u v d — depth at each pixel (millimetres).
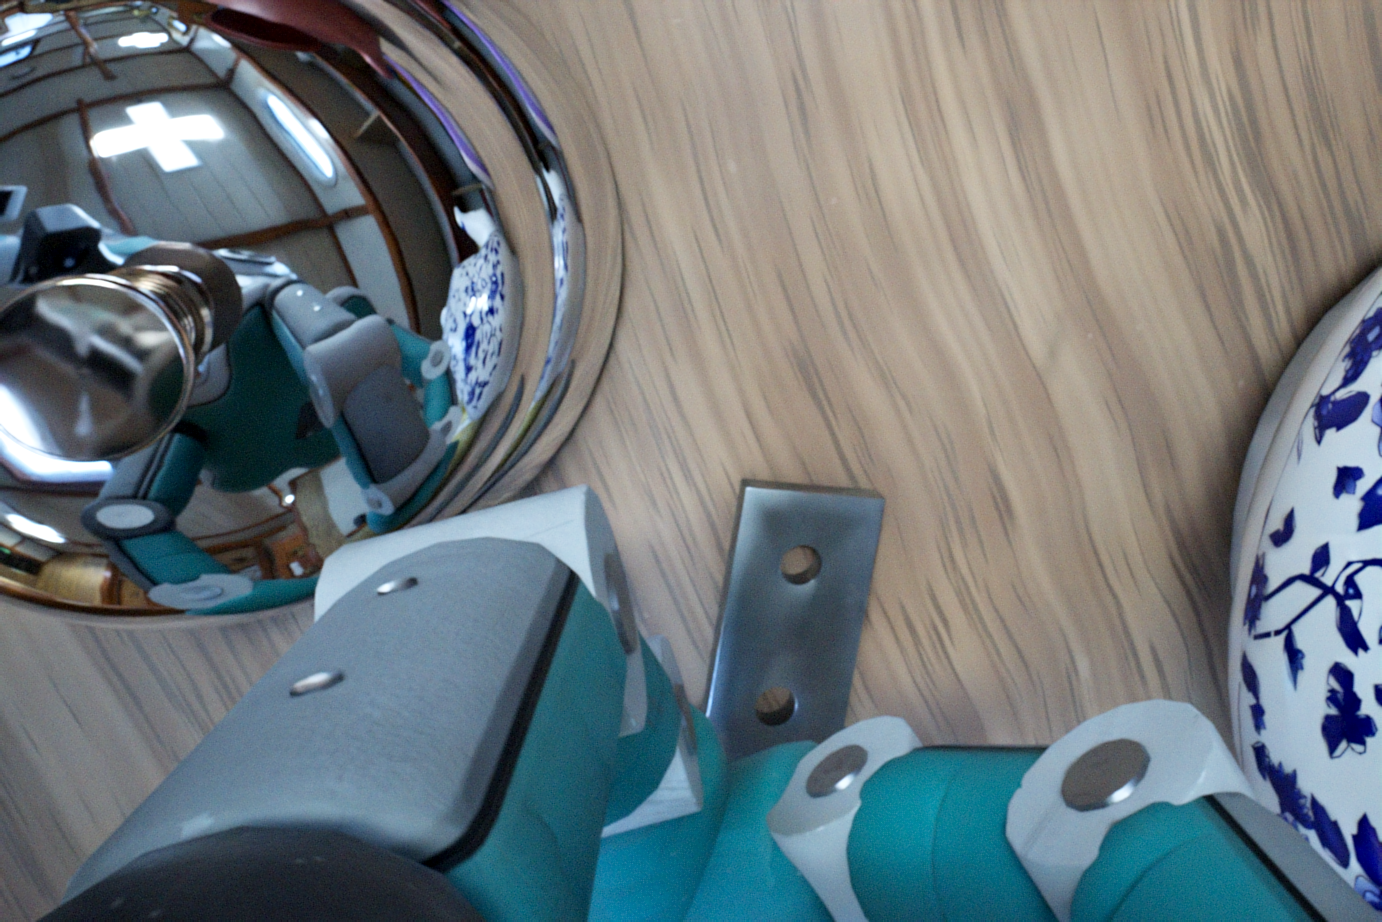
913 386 175
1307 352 188
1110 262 180
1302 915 74
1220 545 192
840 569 171
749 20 161
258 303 109
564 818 55
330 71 113
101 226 105
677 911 121
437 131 118
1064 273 178
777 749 129
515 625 67
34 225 104
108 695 152
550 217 140
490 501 150
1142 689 192
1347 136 187
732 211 164
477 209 119
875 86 167
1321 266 190
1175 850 84
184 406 94
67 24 106
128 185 105
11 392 91
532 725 59
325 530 117
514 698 60
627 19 157
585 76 156
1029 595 185
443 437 120
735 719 170
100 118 105
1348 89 186
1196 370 186
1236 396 189
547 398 148
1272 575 147
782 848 118
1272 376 190
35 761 151
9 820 151
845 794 117
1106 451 184
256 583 118
